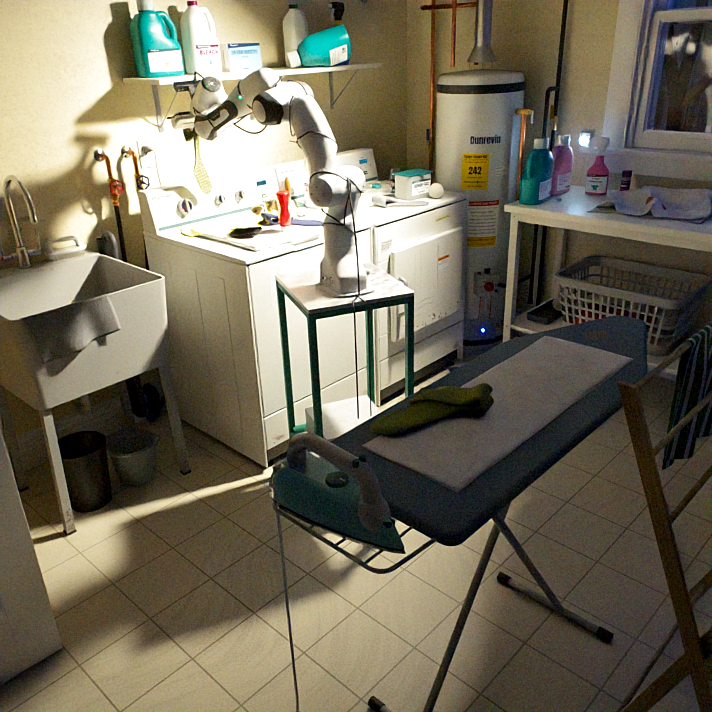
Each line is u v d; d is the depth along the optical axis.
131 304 2.442
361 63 3.459
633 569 2.301
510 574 2.294
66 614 2.204
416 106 4.041
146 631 2.128
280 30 3.301
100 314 2.357
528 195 3.158
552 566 2.322
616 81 3.211
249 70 3.108
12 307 2.615
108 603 2.239
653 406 3.267
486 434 1.426
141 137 2.937
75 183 2.787
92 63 2.712
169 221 2.874
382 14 3.750
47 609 1.995
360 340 3.075
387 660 1.998
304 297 2.285
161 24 2.728
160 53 2.748
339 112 3.714
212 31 2.940
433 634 2.078
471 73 3.292
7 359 2.334
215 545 2.472
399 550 1.138
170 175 3.083
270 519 2.593
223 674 1.975
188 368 3.033
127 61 2.809
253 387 2.716
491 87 3.239
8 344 2.259
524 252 3.863
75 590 2.298
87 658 2.046
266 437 2.807
